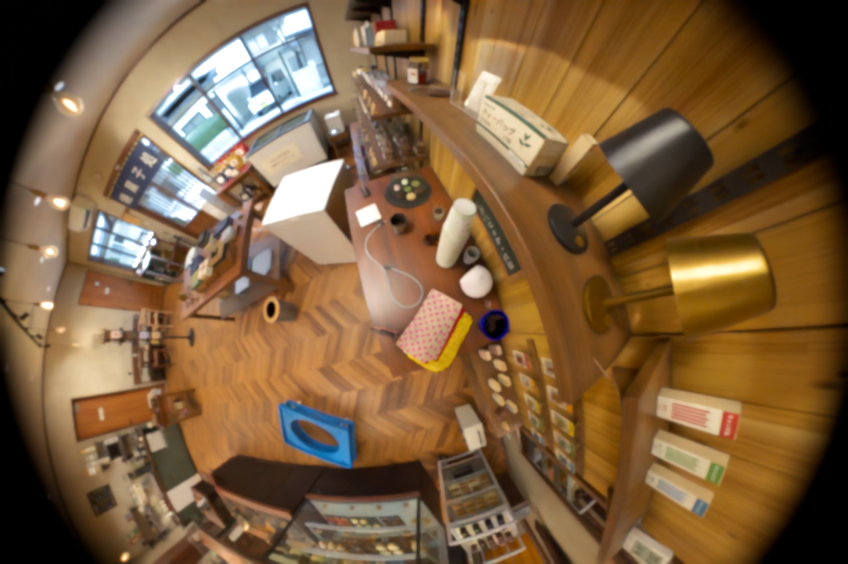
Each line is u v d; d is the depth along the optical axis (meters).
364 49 0.191
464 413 1.158
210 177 0.918
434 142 0.619
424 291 0.652
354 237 0.692
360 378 1.345
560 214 0.158
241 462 0.724
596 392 0.225
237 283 1.204
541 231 0.162
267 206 1.730
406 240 0.693
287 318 1.291
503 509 0.430
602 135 0.094
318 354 1.367
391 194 0.735
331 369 1.345
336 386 1.312
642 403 0.063
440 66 0.257
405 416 1.282
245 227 0.817
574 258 0.157
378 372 1.366
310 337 1.397
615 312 0.145
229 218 0.786
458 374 1.384
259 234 1.624
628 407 0.074
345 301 1.485
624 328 0.140
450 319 0.571
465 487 0.766
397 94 0.267
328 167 0.806
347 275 1.536
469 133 0.200
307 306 1.458
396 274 0.662
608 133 0.085
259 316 1.399
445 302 0.583
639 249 0.115
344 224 1.014
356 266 1.557
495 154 0.189
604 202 0.097
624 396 0.082
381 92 0.420
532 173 0.176
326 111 1.304
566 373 0.130
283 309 1.214
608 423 0.174
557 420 0.329
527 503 0.614
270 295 1.459
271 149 1.088
